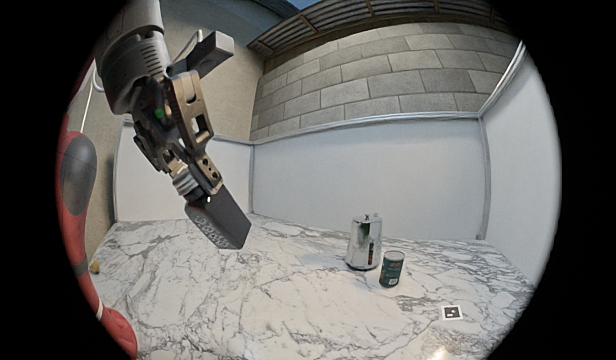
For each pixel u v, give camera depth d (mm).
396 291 317
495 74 317
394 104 840
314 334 204
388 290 330
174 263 362
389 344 144
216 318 204
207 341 130
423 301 238
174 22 609
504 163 295
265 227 1017
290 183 1223
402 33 726
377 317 233
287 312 273
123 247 276
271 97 1536
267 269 478
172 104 67
